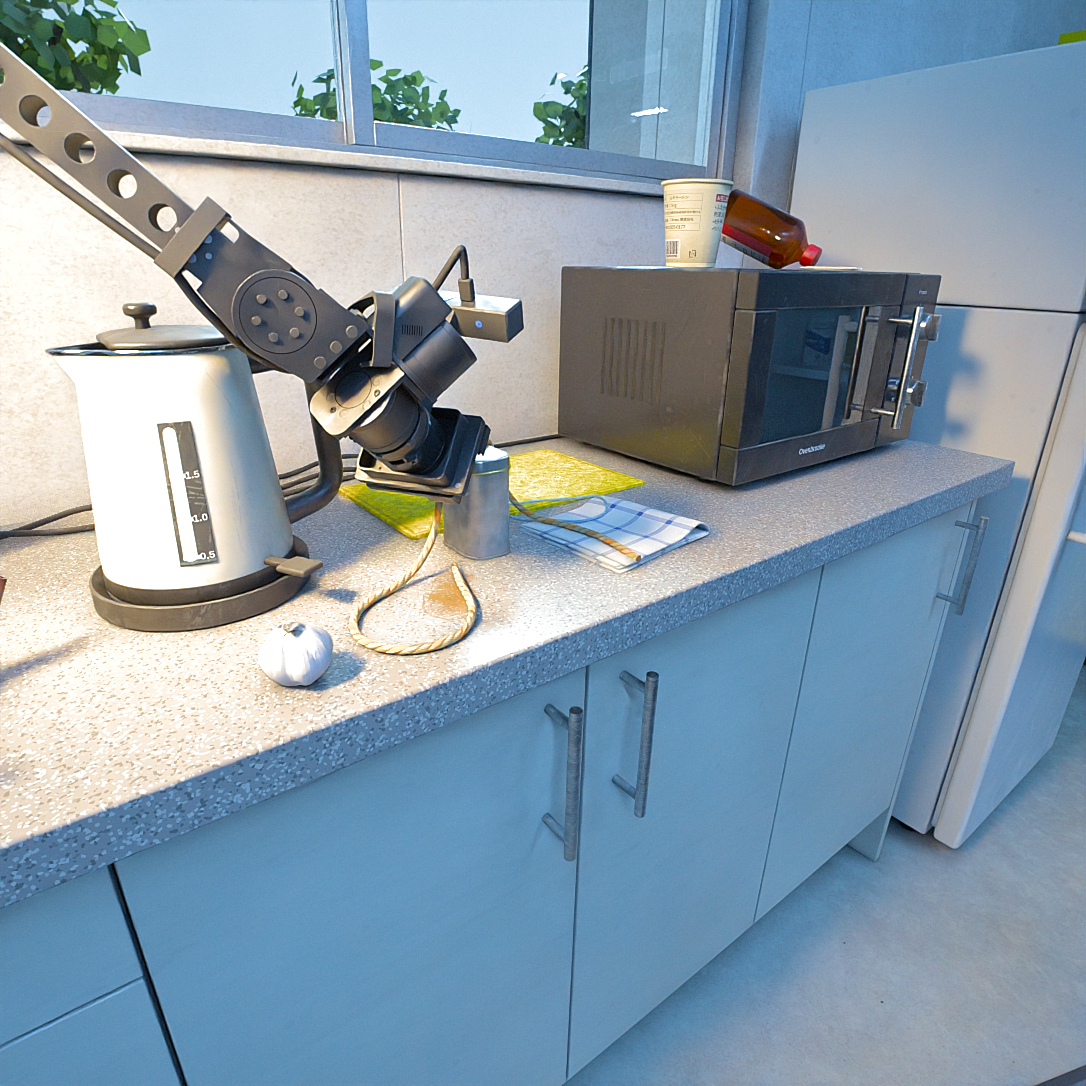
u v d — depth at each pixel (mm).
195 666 505
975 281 1152
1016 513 1182
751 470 898
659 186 1226
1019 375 1131
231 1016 523
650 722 665
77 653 519
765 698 892
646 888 860
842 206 1302
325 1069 607
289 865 512
